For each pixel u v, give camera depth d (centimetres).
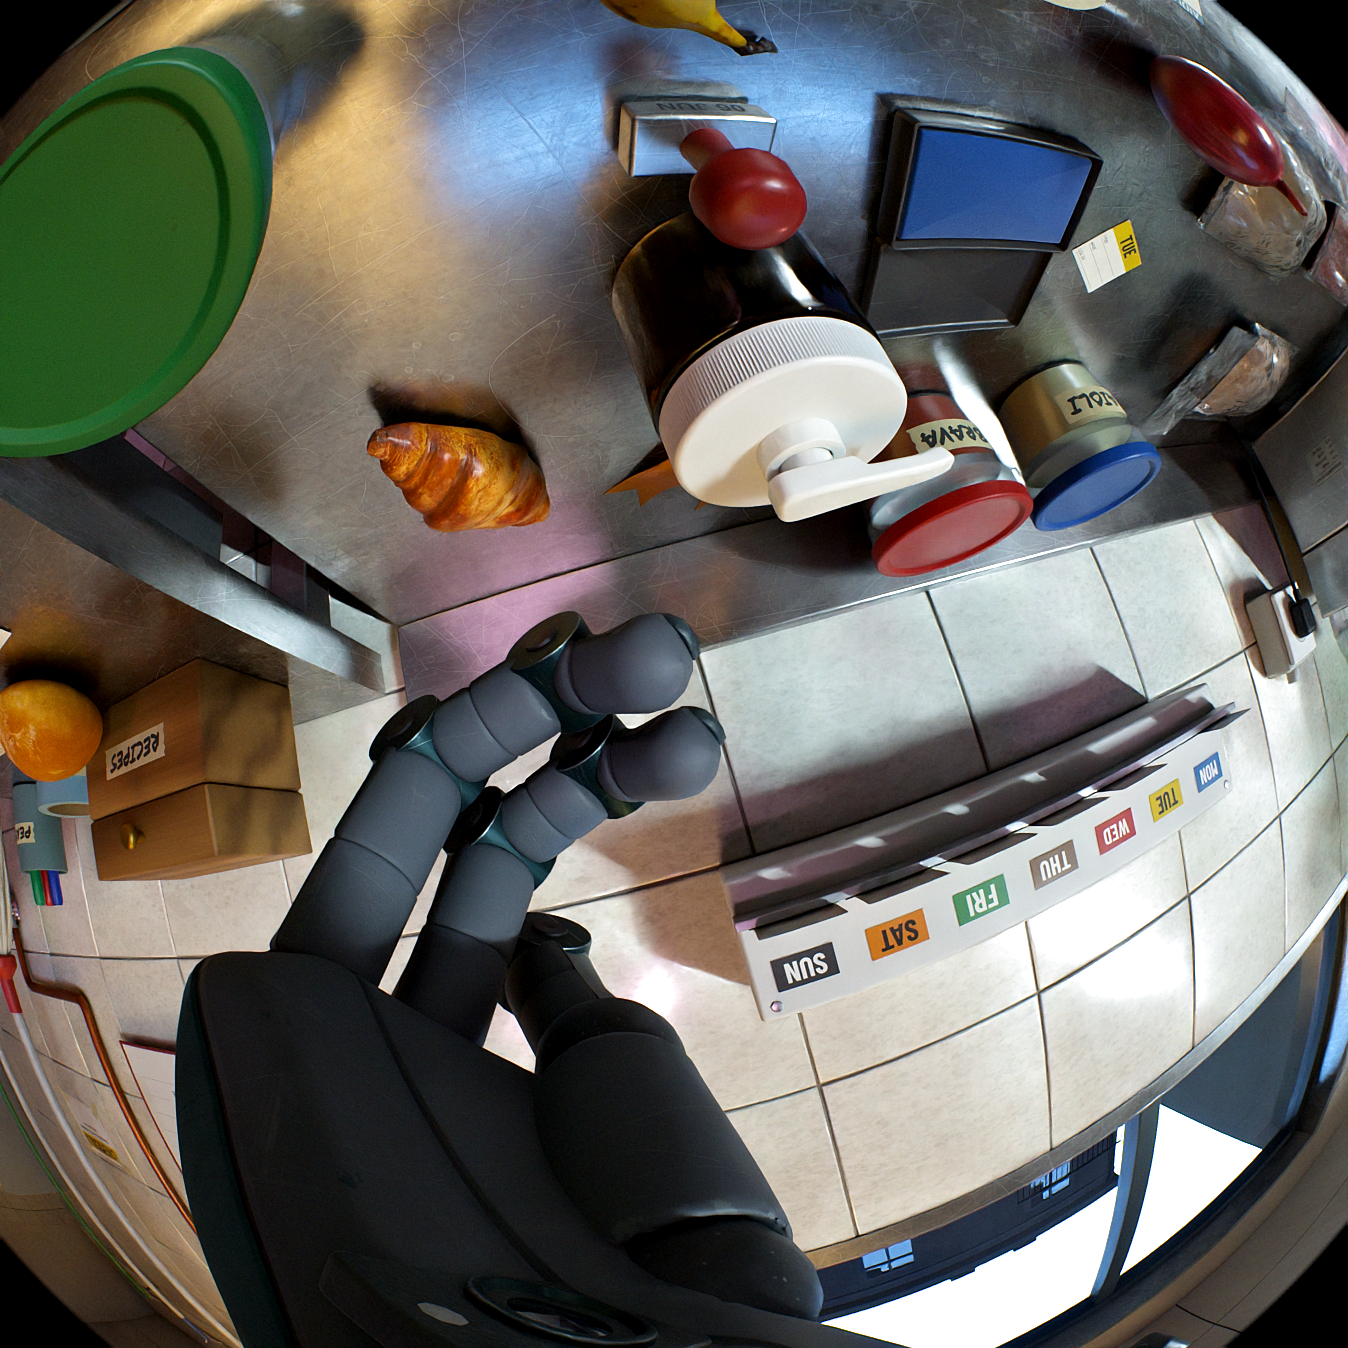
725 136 12.9
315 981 5.1
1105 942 39.3
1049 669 45.2
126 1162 33.4
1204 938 37.9
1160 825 33.4
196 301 7.7
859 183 17.3
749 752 45.0
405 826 8.2
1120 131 11.0
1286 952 35.1
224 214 6.1
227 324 8.6
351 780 46.0
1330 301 14.5
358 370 21.0
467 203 15.1
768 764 44.8
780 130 14.5
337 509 29.6
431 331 20.6
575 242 18.4
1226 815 40.5
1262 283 18.2
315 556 33.0
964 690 45.3
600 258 19.5
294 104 8.1
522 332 22.4
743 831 43.7
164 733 28.5
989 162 14.5
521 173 14.6
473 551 39.4
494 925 8.8
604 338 24.2
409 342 20.7
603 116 13.0
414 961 7.9
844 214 19.0
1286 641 38.8
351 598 49.7
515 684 9.2
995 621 46.4
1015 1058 37.7
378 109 9.9
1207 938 37.8
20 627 17.0
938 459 18.6
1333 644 42.9
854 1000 40.2
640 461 34.9
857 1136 37.2
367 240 15.0
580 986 8.5
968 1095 37.3
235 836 28.6
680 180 16.5
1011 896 33.4
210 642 28.3
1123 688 44.3
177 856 26.7
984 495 30.2
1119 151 12.4
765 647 46.8
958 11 7.3
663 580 46.3
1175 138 9.3
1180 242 17.7
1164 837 33.2
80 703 23.9
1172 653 44.7
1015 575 47.2
